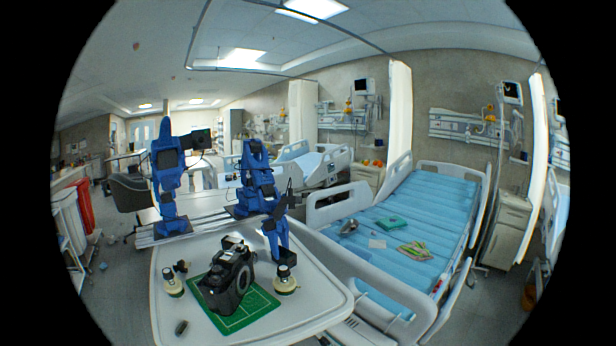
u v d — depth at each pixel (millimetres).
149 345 522
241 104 6842
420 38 1672
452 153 1975
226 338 220
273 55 3097
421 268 799
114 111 4093
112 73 1486
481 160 1671
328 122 3490
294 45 2671
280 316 289
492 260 1200
